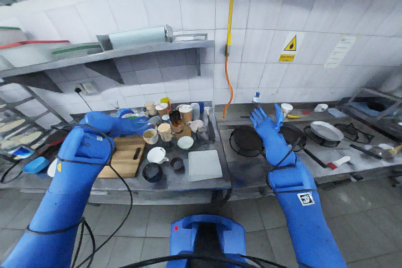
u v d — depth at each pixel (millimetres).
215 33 583
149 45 420
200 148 605
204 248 345
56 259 155
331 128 725
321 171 501
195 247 351
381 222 789
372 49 623
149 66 695
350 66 709
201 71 743
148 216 999
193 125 723
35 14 448
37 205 1045
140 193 1018
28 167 498
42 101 734
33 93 682
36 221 157
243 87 838
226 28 566
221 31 577
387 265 611
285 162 266
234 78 785
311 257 157
